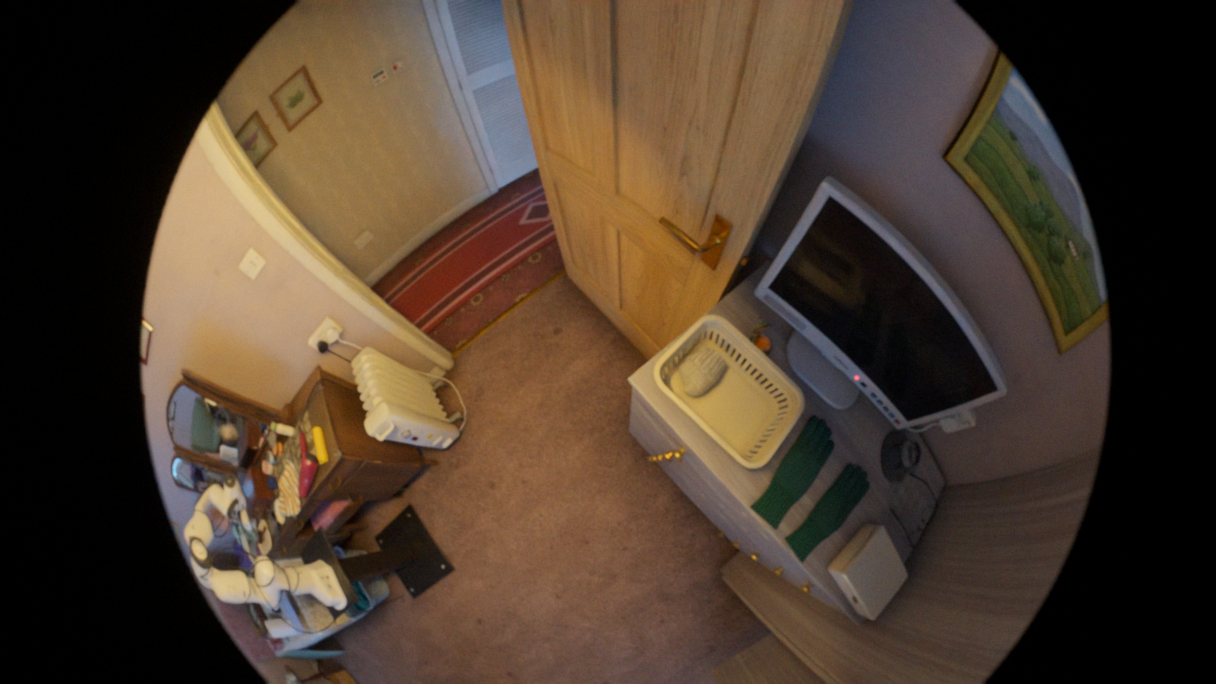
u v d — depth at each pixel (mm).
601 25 315
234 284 297
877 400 444
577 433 1426
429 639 934
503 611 1074
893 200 309
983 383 214
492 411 1459
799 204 486
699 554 1209
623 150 605
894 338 340
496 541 1220
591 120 577
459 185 1787
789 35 166
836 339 449
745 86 276
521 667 933
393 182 1360
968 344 220
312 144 684
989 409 274
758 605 732
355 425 857
